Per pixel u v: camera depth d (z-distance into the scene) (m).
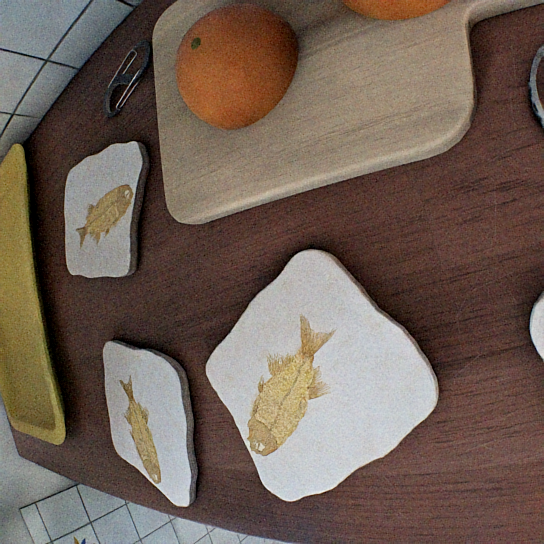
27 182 0.391
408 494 0.174
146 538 0.736
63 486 0.634
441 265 0.159
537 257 0.134
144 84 0.263
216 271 0.234
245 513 0.242
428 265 0.162
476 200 0.147
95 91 0.306
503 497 0.145
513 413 0.143
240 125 0.190
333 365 0.184
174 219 0.252
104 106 0.288
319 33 0.162
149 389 0.272
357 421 0.179
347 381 0.181
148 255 0.271
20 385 0.481
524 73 0.125
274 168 0.185
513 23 0.123
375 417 0.174
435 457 0.165
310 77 0.168
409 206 0.165
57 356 0.388
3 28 0.227
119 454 0.314
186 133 0.218
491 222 0.144
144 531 0.739
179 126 0.221
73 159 0.333
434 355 0.164
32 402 0.456
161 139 0.231
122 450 0.310
